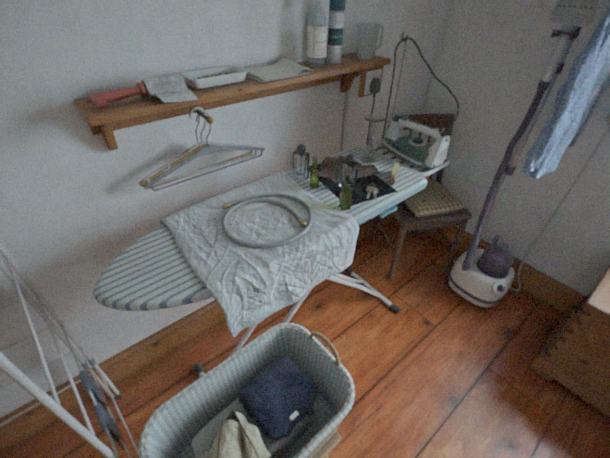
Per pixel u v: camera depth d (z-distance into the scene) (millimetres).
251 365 909
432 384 1435
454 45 1657
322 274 970
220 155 1195
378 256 2075
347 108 1484
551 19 1051
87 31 783
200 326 1580
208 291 753
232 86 945
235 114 1150
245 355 871
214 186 1247
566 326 1419
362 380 1445
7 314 994
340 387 846
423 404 1368
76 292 1102
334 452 1227
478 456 1223
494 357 1541
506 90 1554
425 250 2126
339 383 846
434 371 1482
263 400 787
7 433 1182
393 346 1579
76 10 752
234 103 1106
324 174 1180
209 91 904
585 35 1266
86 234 1026
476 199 1894
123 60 859
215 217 967
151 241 881
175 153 1080
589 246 1538
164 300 729
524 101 1514
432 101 1869
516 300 1811
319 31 1069
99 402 914
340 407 850
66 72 797
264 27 1059
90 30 786
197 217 964
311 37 1084
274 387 811
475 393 1407
